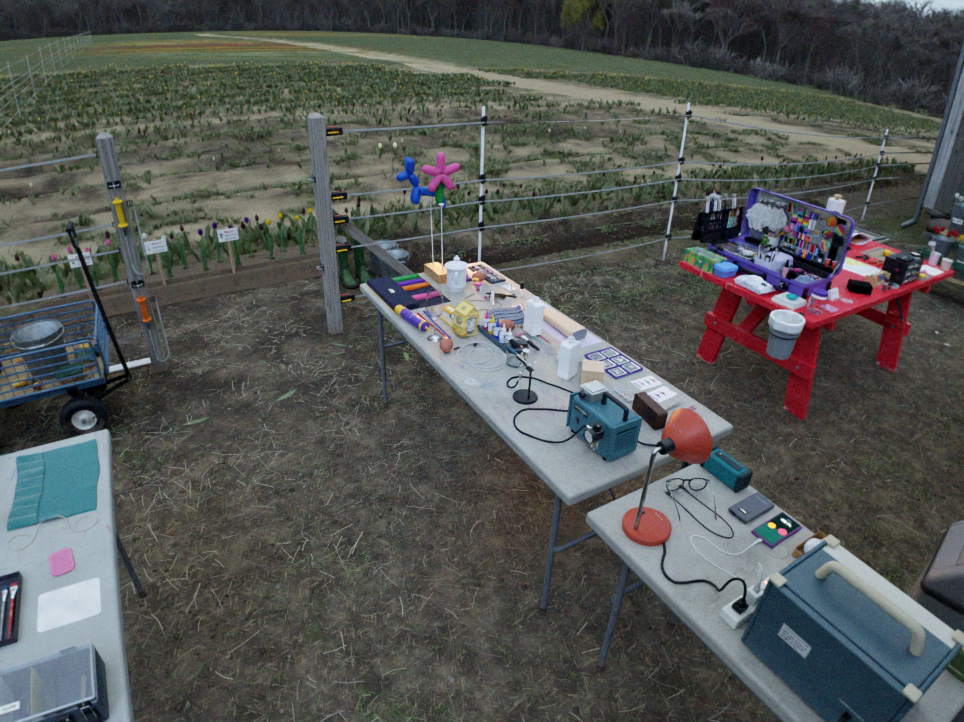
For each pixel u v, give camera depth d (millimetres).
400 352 3983
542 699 1926
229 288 4776
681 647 2105
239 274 4809
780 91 43221
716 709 1887
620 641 2131
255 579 2328
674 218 6683
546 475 1851
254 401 3432
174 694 1872
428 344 2556
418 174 7912
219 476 2856
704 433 1468
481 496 2803
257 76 21439
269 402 3428
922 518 2671
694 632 1392
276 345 4024
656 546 1590
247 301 4633
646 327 4408
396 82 20685
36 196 7136
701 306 4774
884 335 3916
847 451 3139
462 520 2664
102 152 2968
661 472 2978
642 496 1552
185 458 2962
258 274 4877
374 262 5105
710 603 1424
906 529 2610
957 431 3306
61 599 1349
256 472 2895
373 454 3051
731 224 3615
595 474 1849
